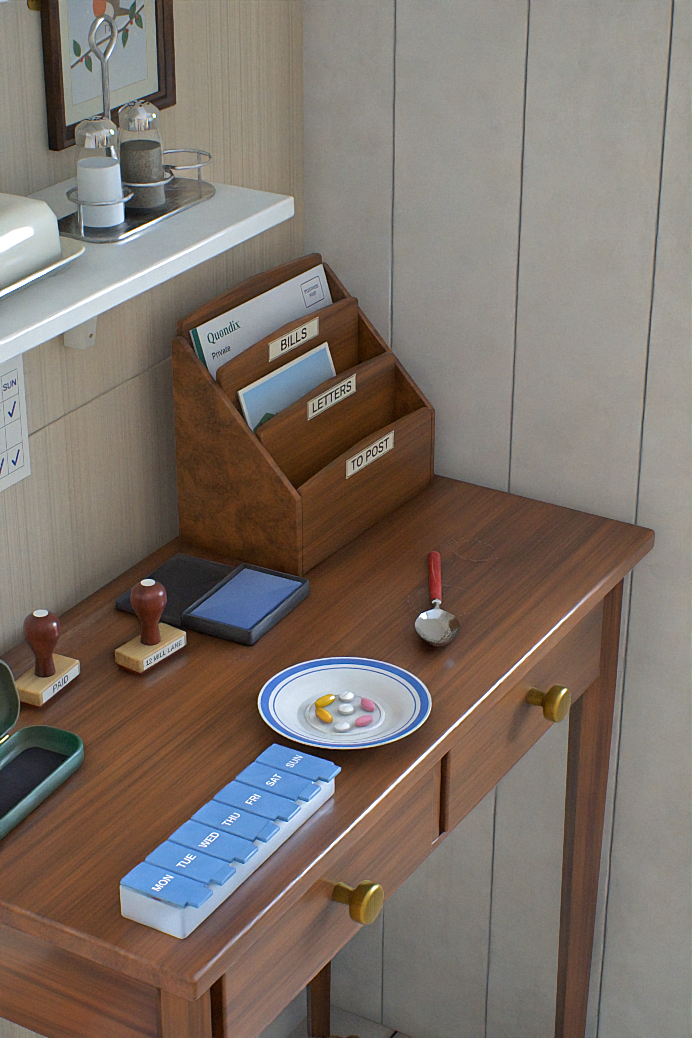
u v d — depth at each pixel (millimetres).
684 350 1941
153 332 1920
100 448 1889
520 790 2257
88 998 1519
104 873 1504
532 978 2357
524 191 1964
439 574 1904
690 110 1843
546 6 1877
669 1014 2271
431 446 2076
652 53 1841
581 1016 2253
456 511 2042
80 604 1869
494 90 1938
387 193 2045
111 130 1579
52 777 1587
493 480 2114
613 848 2220
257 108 1984
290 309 2014
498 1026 2415
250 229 1658
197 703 1717
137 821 1564
